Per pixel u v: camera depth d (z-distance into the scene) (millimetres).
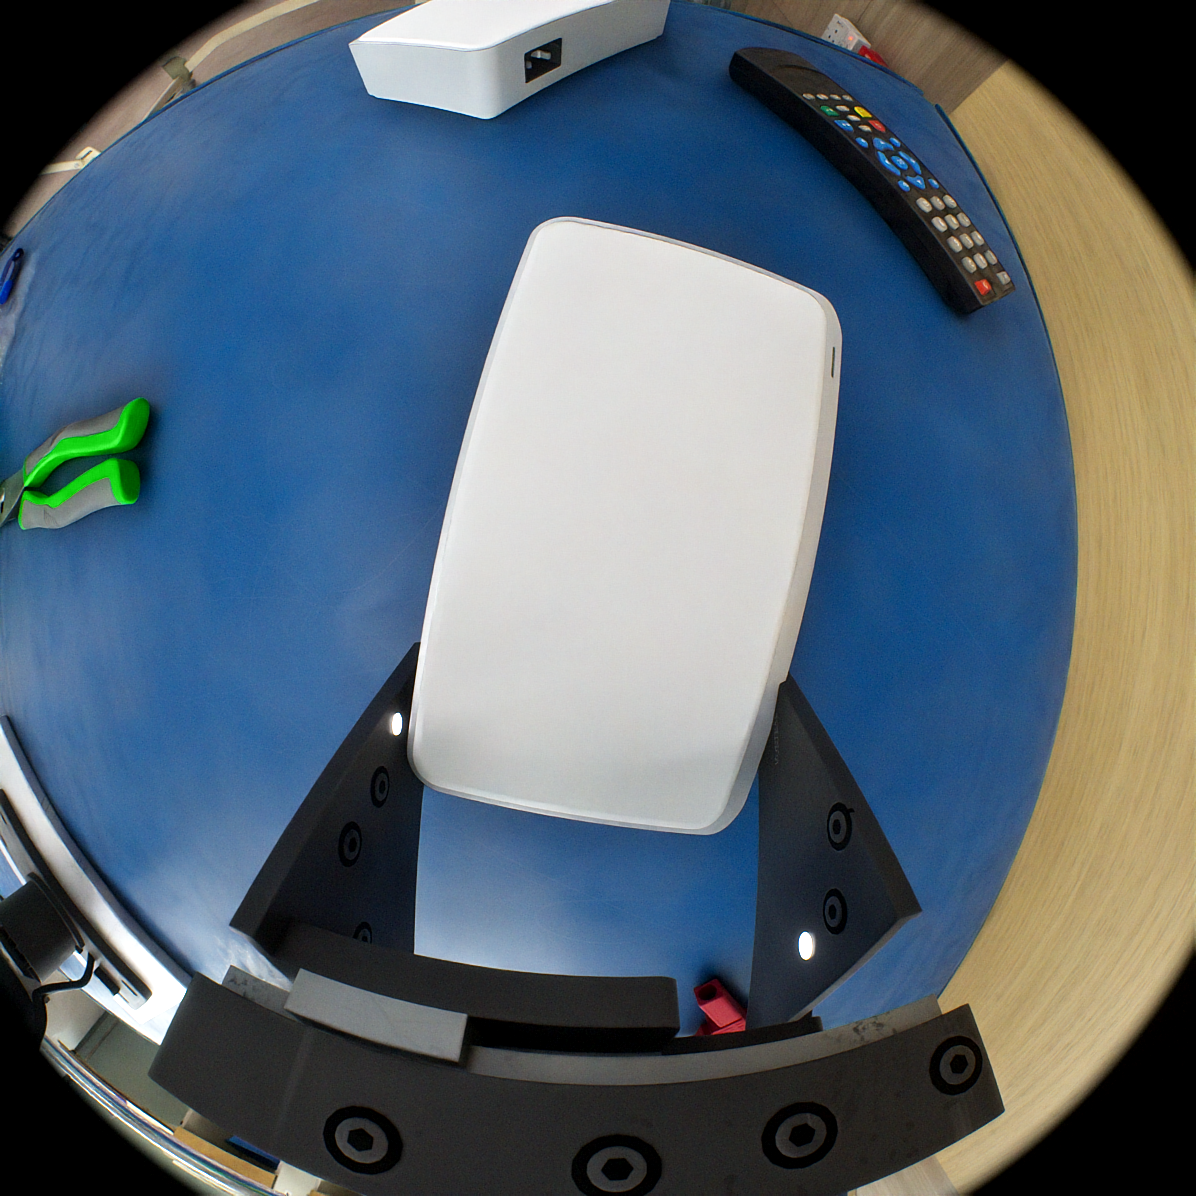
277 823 131
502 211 109
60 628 113
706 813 94
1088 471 158
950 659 135
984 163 130
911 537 129
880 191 102
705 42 95
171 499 113
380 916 71
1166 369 70
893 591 131
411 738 89
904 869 146
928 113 103
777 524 87
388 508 121
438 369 116
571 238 77
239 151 90
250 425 113
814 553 93
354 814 67
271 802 130
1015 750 142
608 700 89
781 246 116
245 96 82
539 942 143
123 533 112
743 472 85
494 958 143
